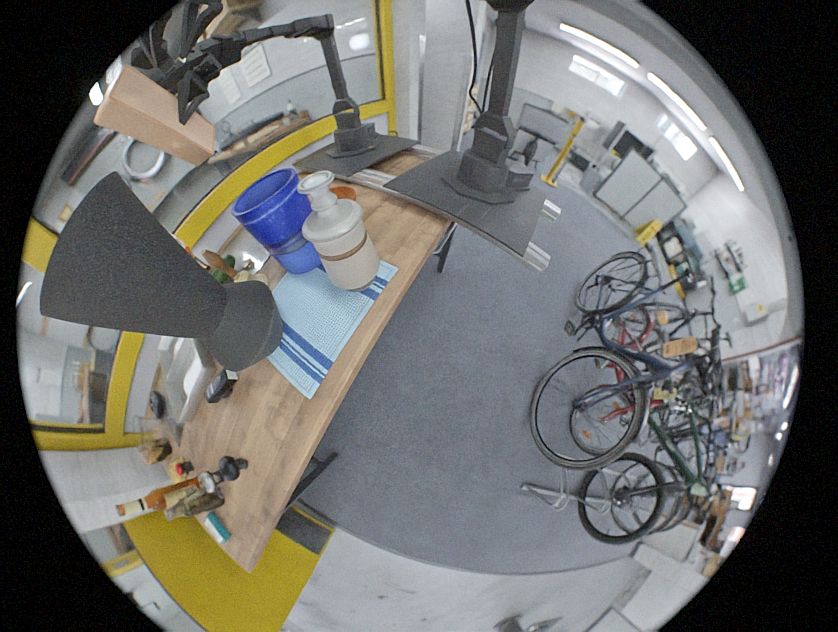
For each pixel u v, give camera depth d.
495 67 0.107
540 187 1.796
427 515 0.745
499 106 0.173
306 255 0.290
